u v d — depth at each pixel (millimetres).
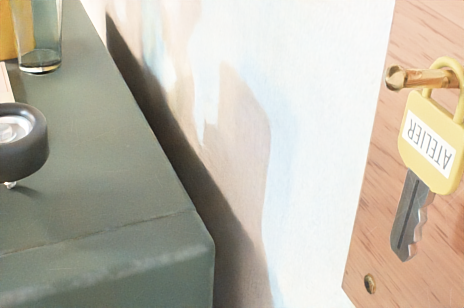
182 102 515
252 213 410
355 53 272
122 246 376
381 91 222
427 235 209
